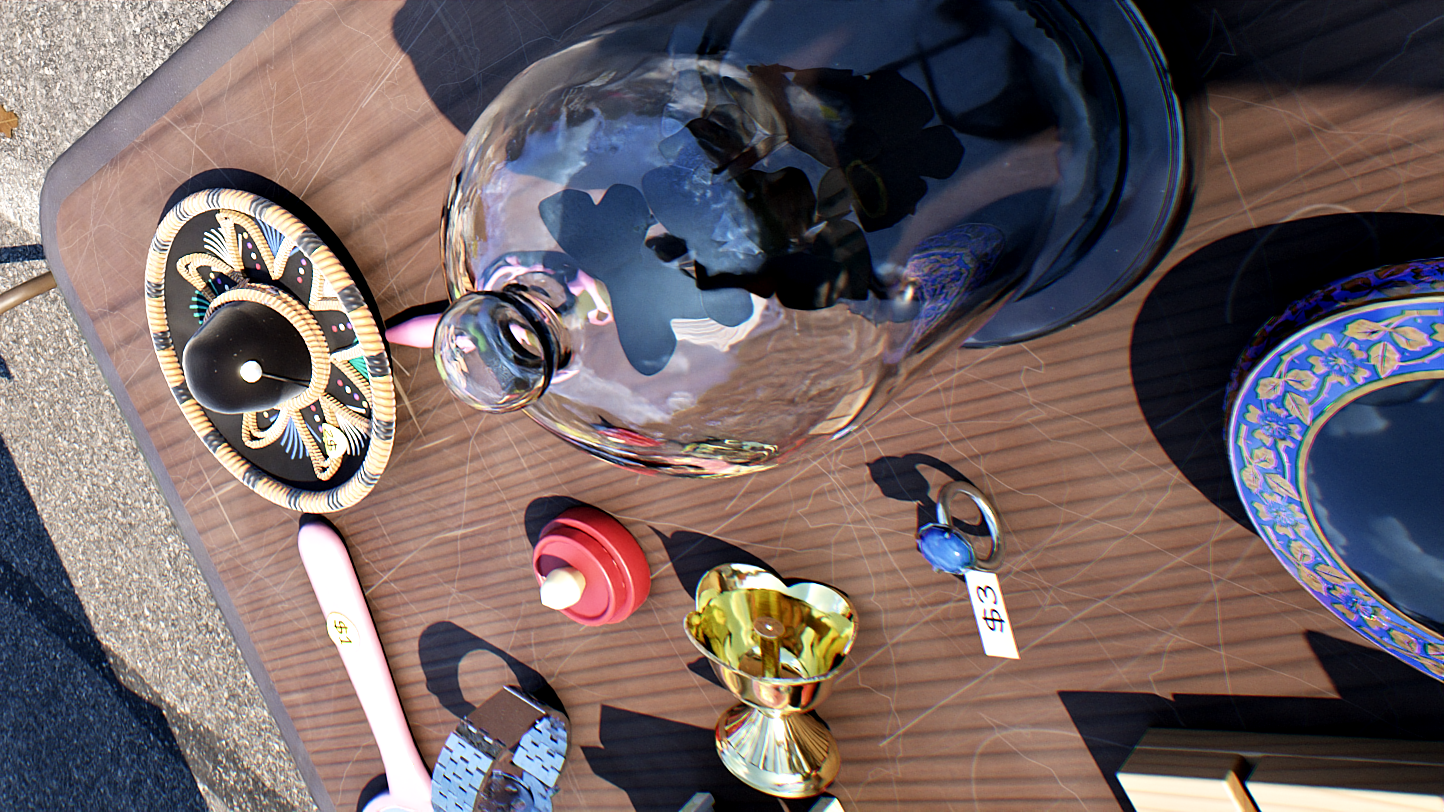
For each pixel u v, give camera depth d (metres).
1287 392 0.347
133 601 2.283
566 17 0.500
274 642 0.726
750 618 0.498
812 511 0.483
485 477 0.587
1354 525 0.340
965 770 0.471
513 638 0.601
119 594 2.309
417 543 0.628
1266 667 0.401
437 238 0.571
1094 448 0.415
